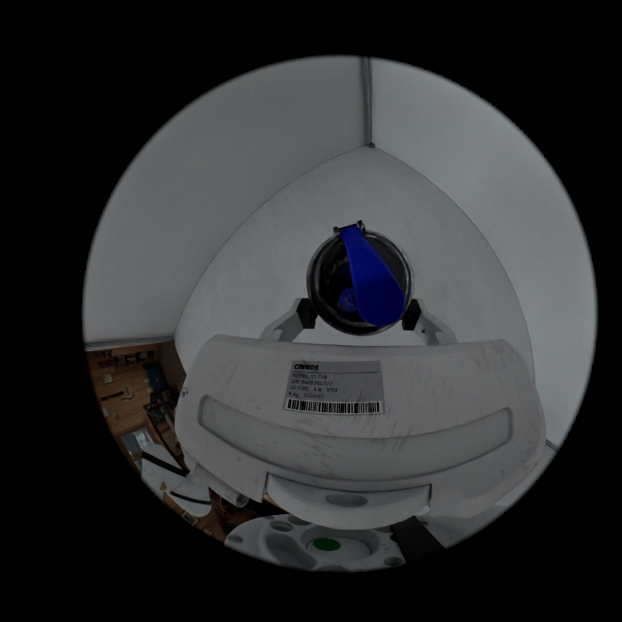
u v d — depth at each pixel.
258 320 0.368
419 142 0.202
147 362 1.320
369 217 0.335
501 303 0.281
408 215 0.322
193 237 0.272
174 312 0.383
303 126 0.185
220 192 0.233
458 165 0.181
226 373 0.054
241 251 0.381
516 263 0.217
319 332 0.347
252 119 0.098
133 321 0.187
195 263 0.346
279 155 0.247
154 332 0.316
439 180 0.278
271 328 0.085
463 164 0.166
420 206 0.317
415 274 0.321
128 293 0.136
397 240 0.326
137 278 0.154
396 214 0.326
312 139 0.242
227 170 0.192
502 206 0.159
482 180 0.158
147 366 1.345
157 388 1.312
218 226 0.320
